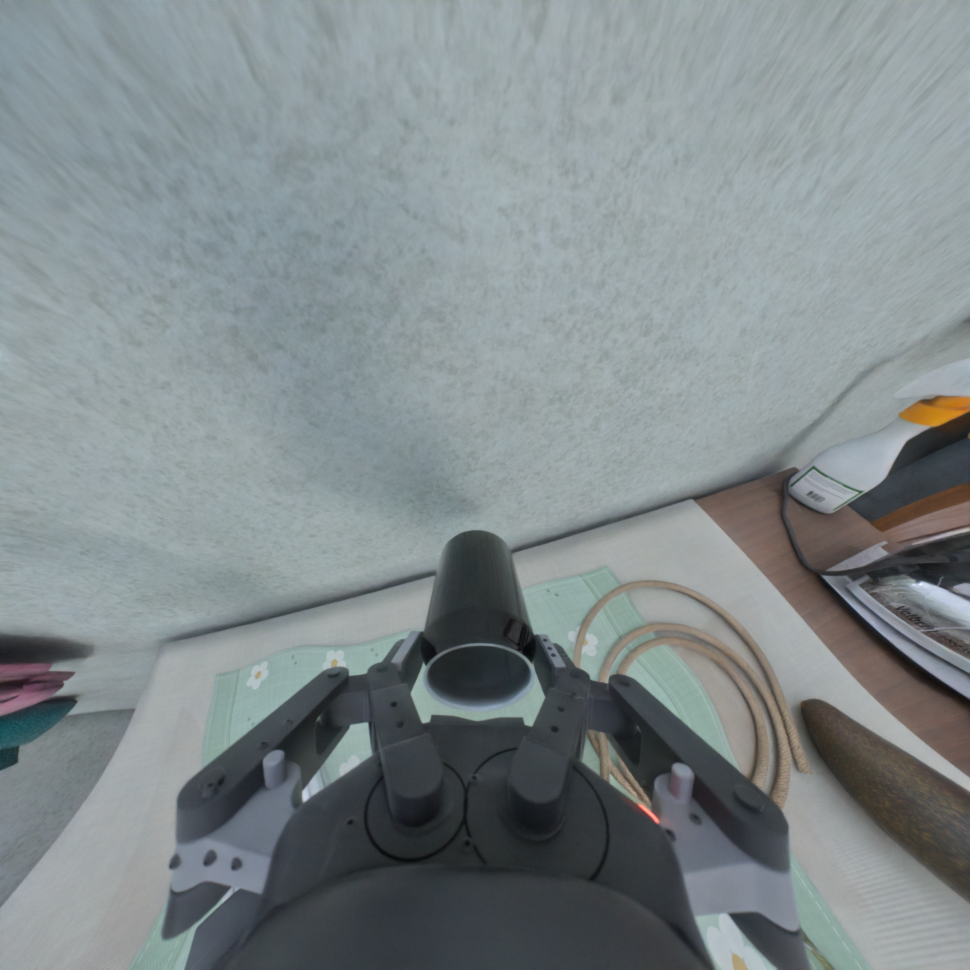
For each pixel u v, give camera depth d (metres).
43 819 0.550
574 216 0.107
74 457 0.123
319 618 0.334
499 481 0.251
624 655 0.263
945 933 0.138
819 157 0.103
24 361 0.090
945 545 0.197
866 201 0.122
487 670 0.154
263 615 0.355
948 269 0.172
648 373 0.191
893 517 0.460
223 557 0.233
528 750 0.054
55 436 0.113
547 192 0.098
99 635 0.289
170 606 0.276
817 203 0.117
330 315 0.117
